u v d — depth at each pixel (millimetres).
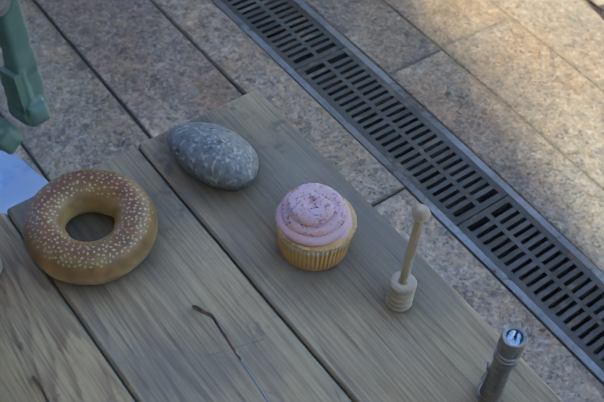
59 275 704
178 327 706
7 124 624
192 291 726
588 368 1599
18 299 712
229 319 713
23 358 681
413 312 726
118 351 690
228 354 694
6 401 658
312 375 688
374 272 747
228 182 765
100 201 744
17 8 591
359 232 770
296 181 800
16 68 613
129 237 713
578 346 1623
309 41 2081
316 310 722
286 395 676
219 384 678
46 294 716
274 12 2122
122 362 684
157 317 710
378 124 1921
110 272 706
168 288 726
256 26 2088
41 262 706
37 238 708
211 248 752
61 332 696
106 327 702
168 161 805
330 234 716
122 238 712
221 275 737
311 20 2111
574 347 1620
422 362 699
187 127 784
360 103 1961
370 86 1989
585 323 1767
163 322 707
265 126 837
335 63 2026
